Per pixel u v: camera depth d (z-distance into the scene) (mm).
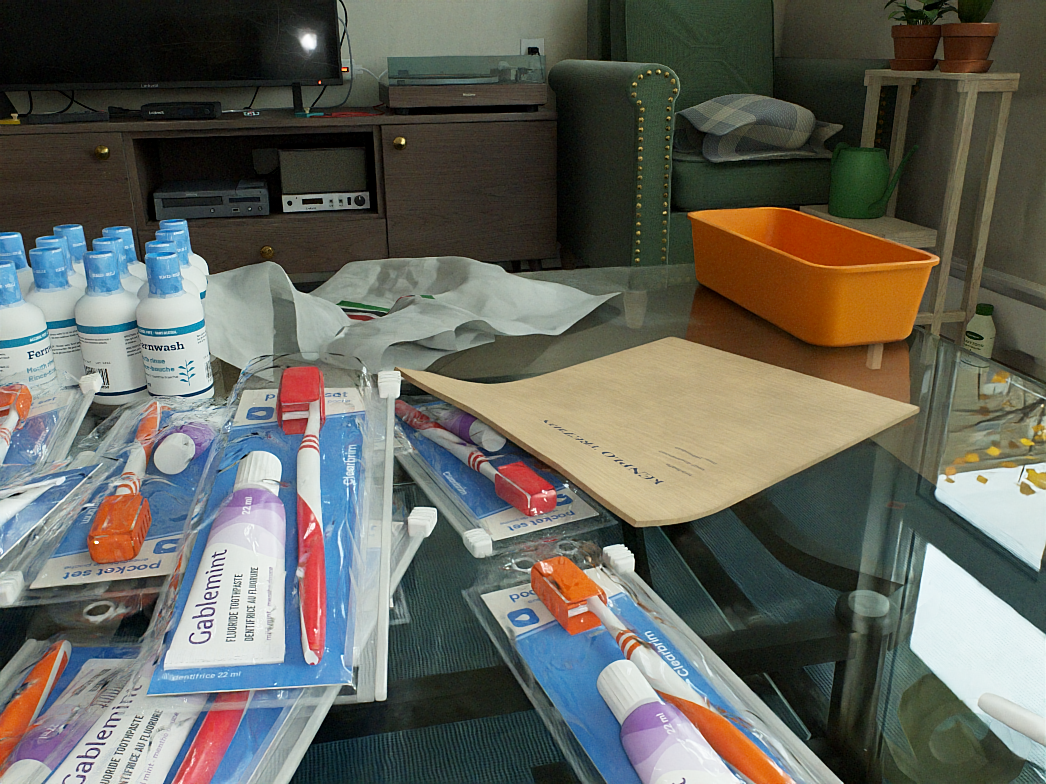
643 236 2131
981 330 1895
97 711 321
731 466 530
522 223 2427
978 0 1786
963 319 1961
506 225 2420
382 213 2359
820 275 714
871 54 2391
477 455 518
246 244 2294
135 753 272
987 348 1901
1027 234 1916
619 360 709
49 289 632
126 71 2297
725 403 623
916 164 2250
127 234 702
